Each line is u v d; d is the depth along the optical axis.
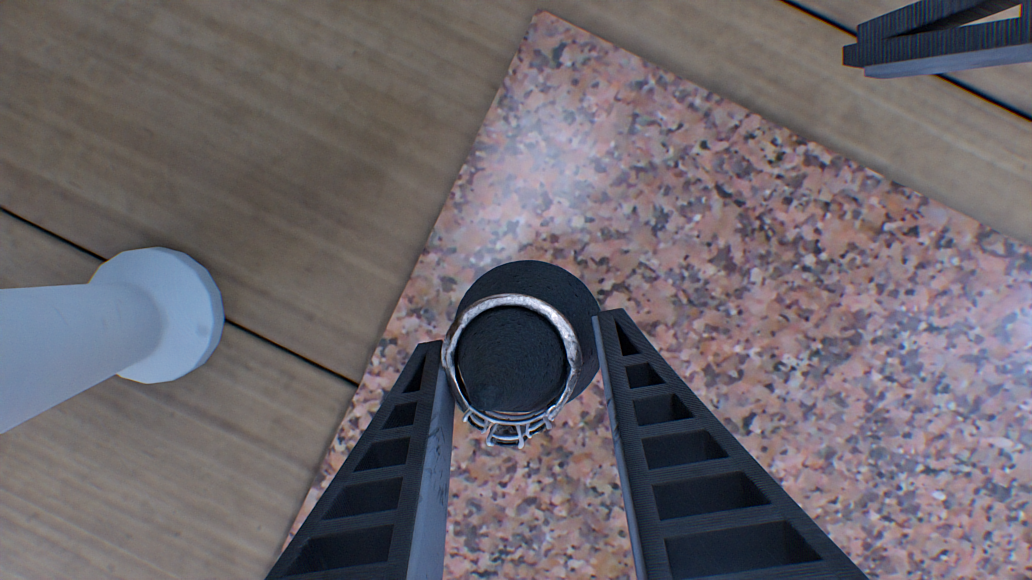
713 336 0.251
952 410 0.249
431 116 0.253
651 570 0.083
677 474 0.095
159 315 0.241
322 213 0.258
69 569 0.277
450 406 0.126
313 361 0.265
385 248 0.258
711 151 0.245
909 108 0.243
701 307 0.250
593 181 0.249
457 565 0.265
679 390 0.109
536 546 0.262
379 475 0.106
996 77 0.241
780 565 0.089
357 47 0.252
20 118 0.262
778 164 0.244
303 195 0.258
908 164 0.245
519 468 0.260
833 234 0.246
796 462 0.254
